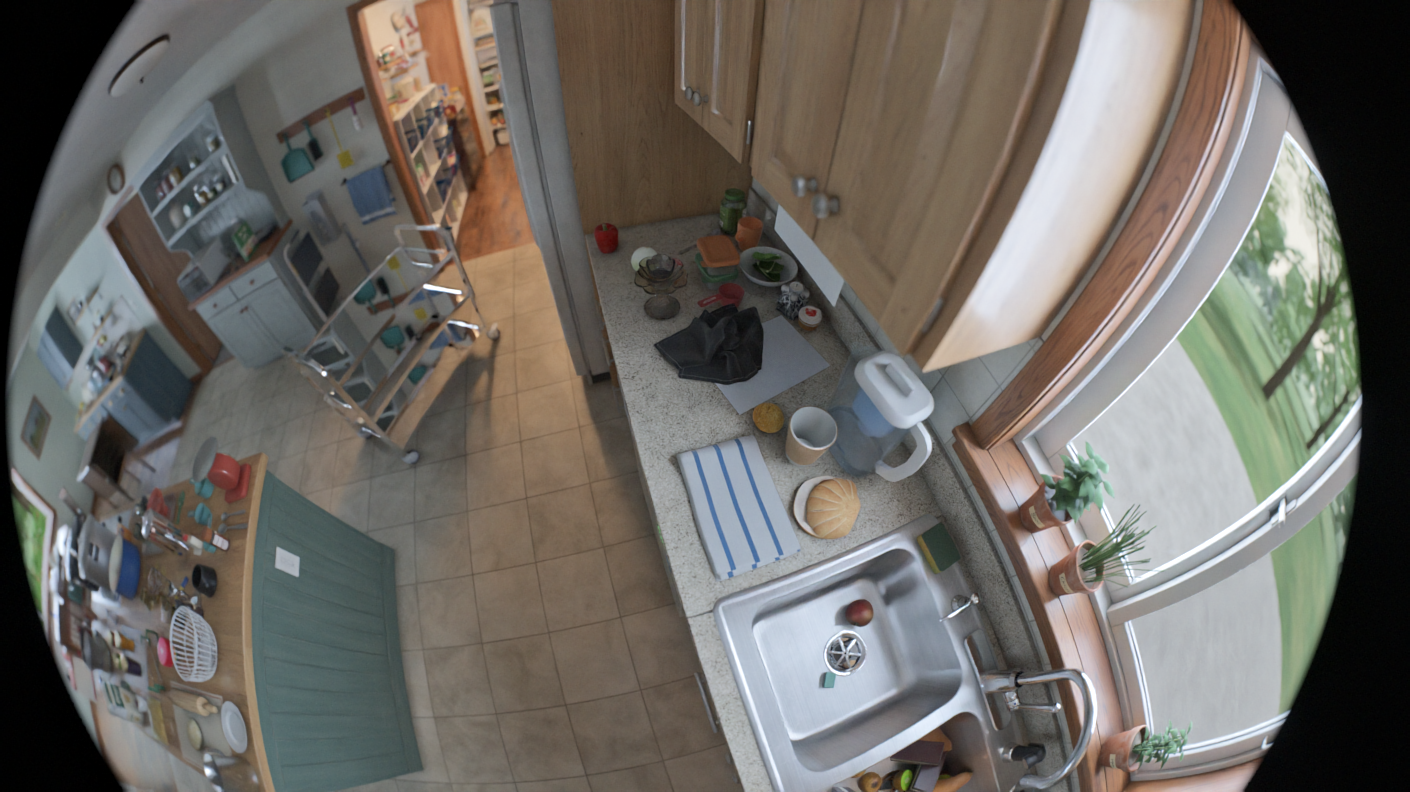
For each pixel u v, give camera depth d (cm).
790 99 50.0
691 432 92.7
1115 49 10.8
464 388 211.3
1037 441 65.2
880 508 82.2
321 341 141.7
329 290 221.5
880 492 84.3
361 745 80.0
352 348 138.5
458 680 129.5
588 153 112.2
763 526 80.0
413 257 172.3
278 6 67.8
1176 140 15.1
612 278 122.3
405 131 208.4
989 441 64.5
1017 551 55.9
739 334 108.1
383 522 165.7
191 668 37.9
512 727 121.2
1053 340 46.4
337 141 159.1
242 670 48.1
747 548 77.4
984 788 46.7
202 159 103.0
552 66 88.4
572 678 135.1
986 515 68.1
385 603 136.0
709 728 125.4
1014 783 42.4
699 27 67.6
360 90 144.2
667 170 125.1
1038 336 49.4
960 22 20.0
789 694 76.5
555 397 208.5
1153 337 35.1
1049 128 18.9
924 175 33.5
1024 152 22.4
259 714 46.3
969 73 22.7
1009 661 58.7
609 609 151.7
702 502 82.6
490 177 364.0
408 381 195.9
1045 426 62.6
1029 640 54.1
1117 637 39.4
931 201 33.5
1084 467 42.0
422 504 172.7
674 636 146.3
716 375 101.1
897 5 24.7
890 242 42.0
